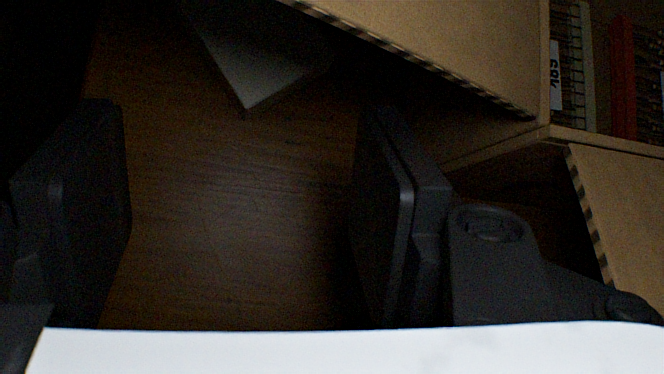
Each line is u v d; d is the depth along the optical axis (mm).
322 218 240
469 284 58
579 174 121
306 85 246
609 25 277
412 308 77
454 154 184
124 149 106
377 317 89
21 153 782
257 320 228
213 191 232
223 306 226
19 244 66
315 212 240
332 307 236
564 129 127
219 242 229
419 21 101
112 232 97
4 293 54
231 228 231
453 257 63
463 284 58
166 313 221
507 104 123
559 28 273
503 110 151
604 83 277
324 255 238
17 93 791
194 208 229
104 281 91
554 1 275
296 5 84
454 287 58
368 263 97
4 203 65
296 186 239
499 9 121
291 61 220
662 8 295
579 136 128
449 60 106
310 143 243
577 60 261
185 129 232
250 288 230
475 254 64
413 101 236
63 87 808
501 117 152
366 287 99
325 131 245
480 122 166
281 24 222
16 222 71
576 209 257
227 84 220
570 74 267
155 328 219
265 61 218
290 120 242
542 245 261
